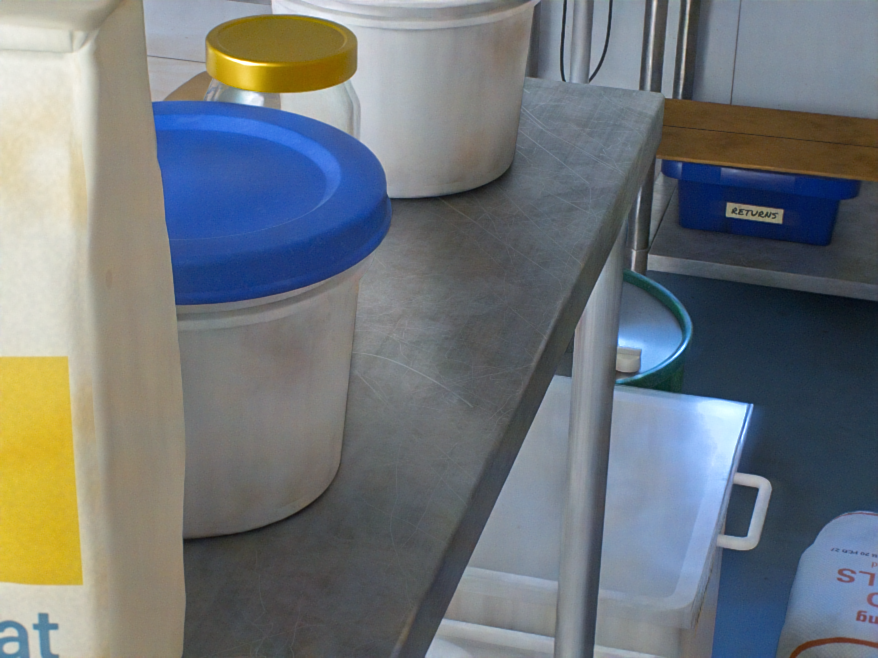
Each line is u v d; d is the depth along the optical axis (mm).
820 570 2666
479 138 1062
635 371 2553
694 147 3783
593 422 1268
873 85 4034
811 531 3374
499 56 1047
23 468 582
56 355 569
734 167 3726
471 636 1943
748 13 4035
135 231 594
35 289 562
